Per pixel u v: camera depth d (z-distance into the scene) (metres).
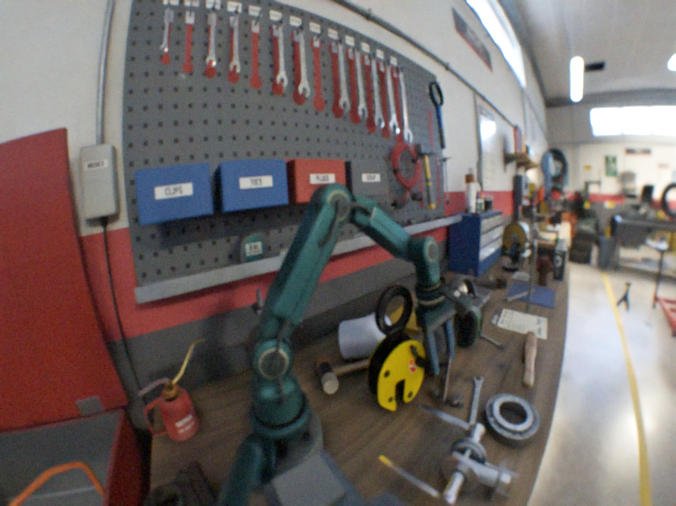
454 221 1.035
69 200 0.293
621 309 1.668
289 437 0.325
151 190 0.334
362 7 0.749
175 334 0.527
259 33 0.541
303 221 0.377
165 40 0.379
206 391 0.528
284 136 0.627
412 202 0.995
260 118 0.580
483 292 0.890
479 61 1.536
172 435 0.370
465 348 0.616
